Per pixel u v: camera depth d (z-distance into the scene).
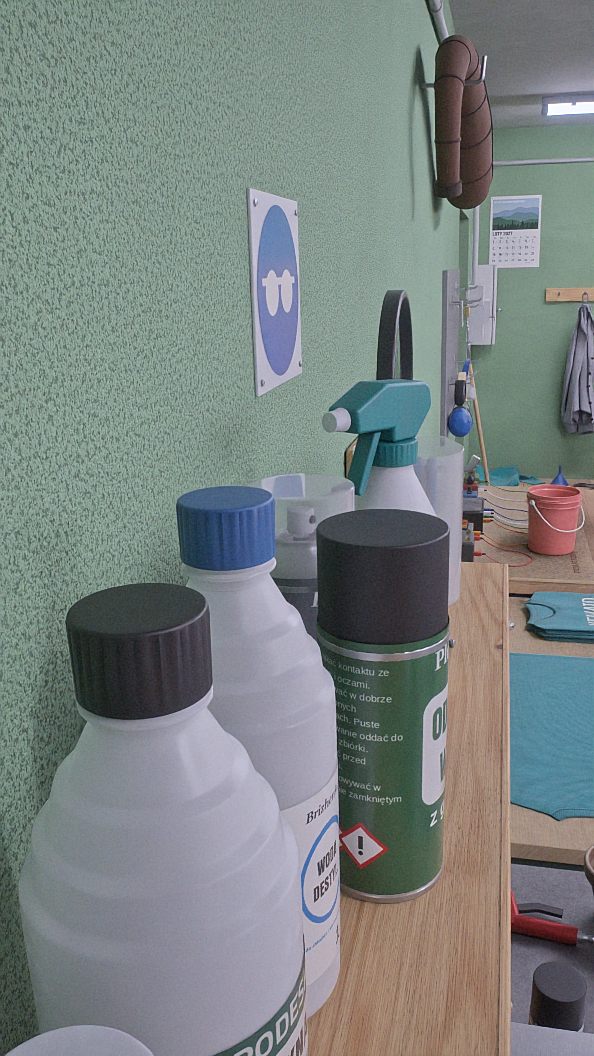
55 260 0.362
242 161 0.613
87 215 0.388
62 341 0.371
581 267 5.196
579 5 2.638
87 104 0.383
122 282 0.427
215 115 0.552
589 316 5.158
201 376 0.546
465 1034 0.364
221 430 0.590
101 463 0.413
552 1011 0.900
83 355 0.390
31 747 0.358
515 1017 1.096
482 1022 0.370
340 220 0.986
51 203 0.357
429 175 2.109
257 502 0.327
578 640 2.275
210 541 0.322
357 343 1.134
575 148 5.016
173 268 0.493
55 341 0.365
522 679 2.077
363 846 0.436
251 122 0.630
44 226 0.352
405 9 1.524
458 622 0.792
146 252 0.454
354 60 1.038
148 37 0.444
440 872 0.460
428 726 0.421
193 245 0.523
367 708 0.412
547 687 2.033
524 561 2.754
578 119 4.808
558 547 2.786
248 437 0.655
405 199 1.619
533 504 2.772
